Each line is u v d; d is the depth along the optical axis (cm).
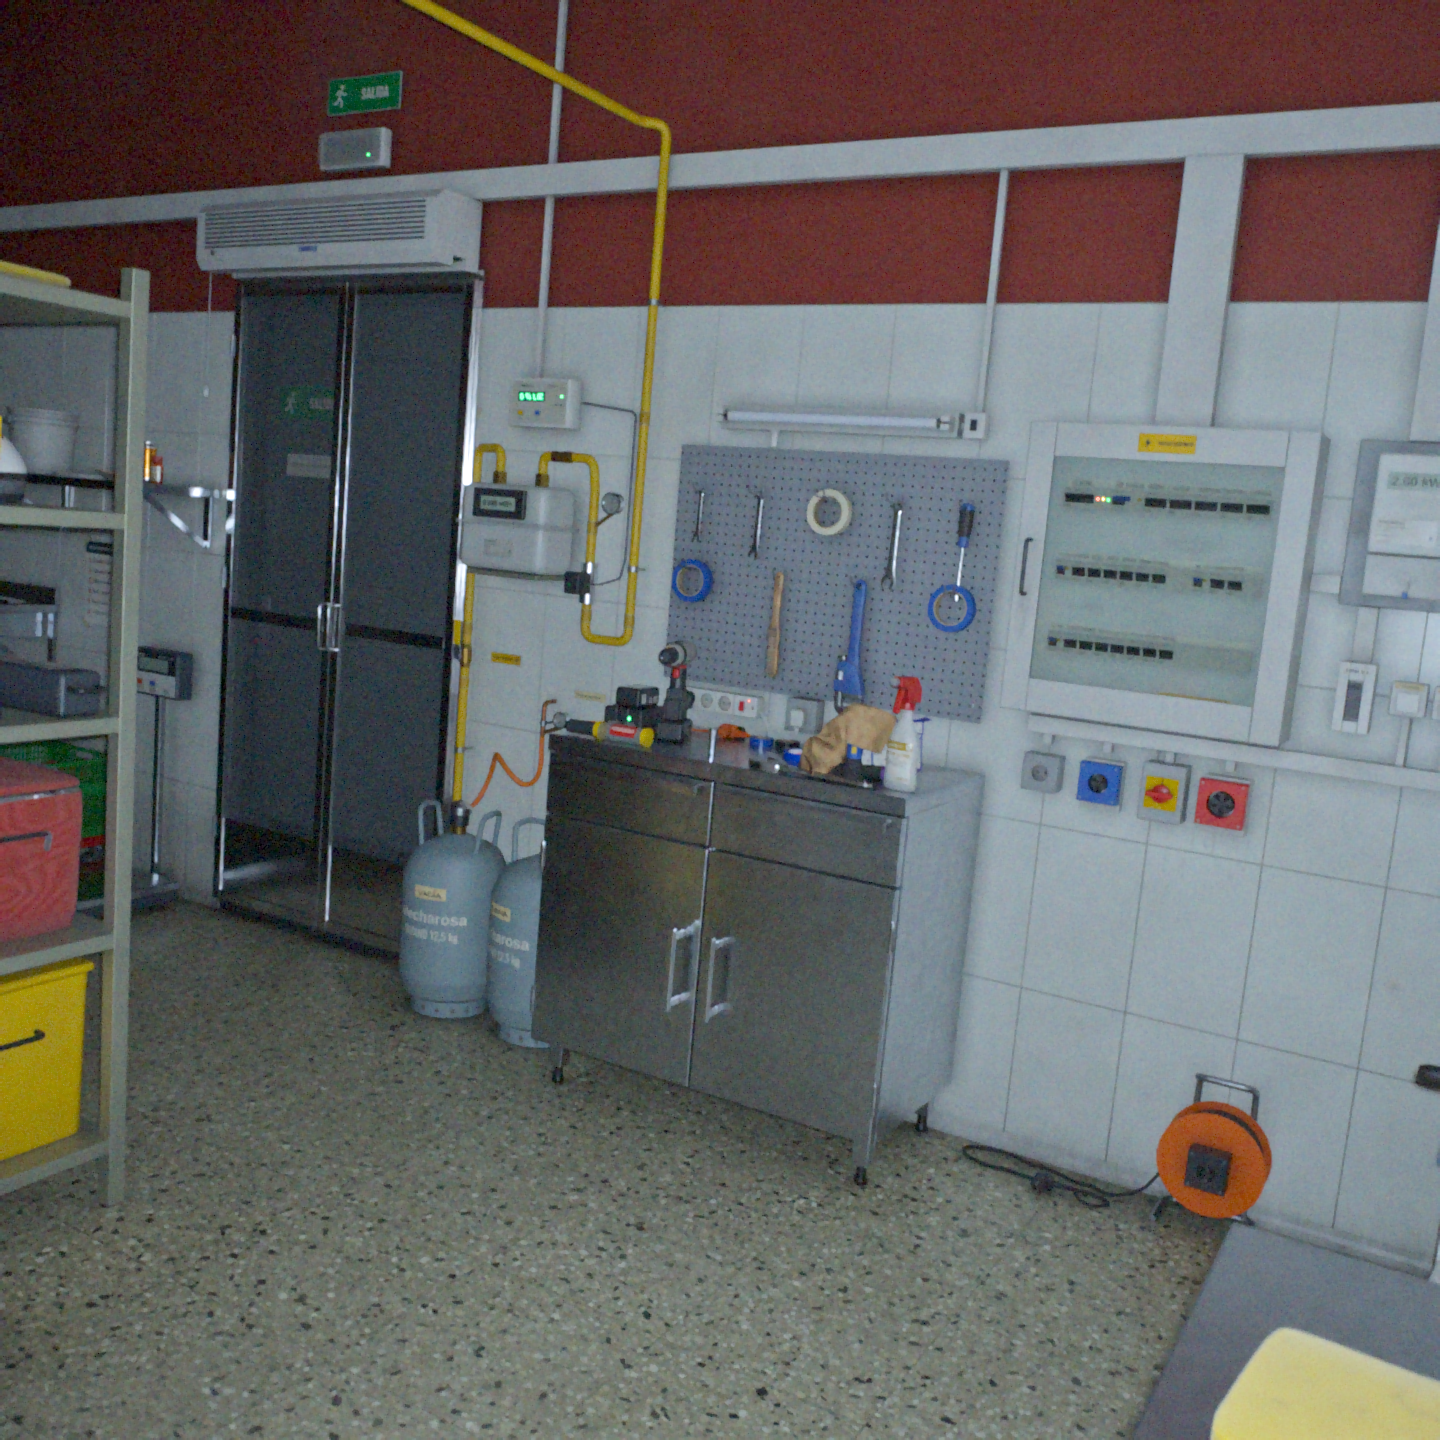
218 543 460.7
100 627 495.7
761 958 309.2
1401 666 283.3
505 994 367.2
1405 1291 107.9
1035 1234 291.6
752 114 350.0
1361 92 279.8
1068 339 313.0
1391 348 279.9
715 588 361.5
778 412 343.6
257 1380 221.0
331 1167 294.5
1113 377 308.5
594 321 378.0
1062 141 306.4
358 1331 236.7
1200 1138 297.4
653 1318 248.5
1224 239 290.3
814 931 301.9
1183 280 295.1
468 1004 389.0
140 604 483.4
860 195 336.8
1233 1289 106.1
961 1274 272.8
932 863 306.9
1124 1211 305.4
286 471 439.4
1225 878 304.1
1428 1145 287.0
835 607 344.4
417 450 423.2
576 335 381.3
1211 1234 297.9
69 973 261.8
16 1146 257.9
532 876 365.1
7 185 506.4
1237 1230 115.9
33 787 250.7
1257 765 299.0
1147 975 314.4
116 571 254.6
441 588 410.1
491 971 371.2
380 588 422.5
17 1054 255.1
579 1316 247.1
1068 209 311.6
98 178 480.0
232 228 419.4
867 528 338.5
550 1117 328.8
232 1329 234.0
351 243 395.2
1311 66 284.1
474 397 399.8
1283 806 296.9
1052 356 315.2
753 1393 229.0
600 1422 218.2
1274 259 290.5
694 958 318.3
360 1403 217.6
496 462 385.8
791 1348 242.8
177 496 469.5
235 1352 227.7
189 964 412.6
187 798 478.2
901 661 336.5
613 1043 331.8
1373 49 278.1
